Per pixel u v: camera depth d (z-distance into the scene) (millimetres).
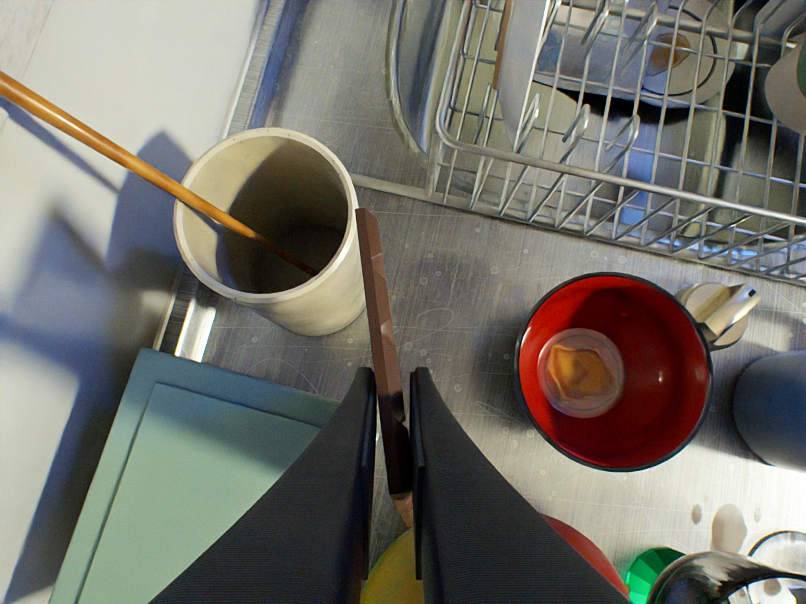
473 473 83
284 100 397
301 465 85
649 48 581
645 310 327
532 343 341
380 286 126
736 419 351
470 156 582
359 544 82
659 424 318
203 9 301
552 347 350
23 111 194
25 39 183
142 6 247
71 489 280
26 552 255
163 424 241
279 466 238
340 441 92
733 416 358
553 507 347
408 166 388
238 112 362
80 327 256
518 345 297
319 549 65
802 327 369
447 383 360
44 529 265
